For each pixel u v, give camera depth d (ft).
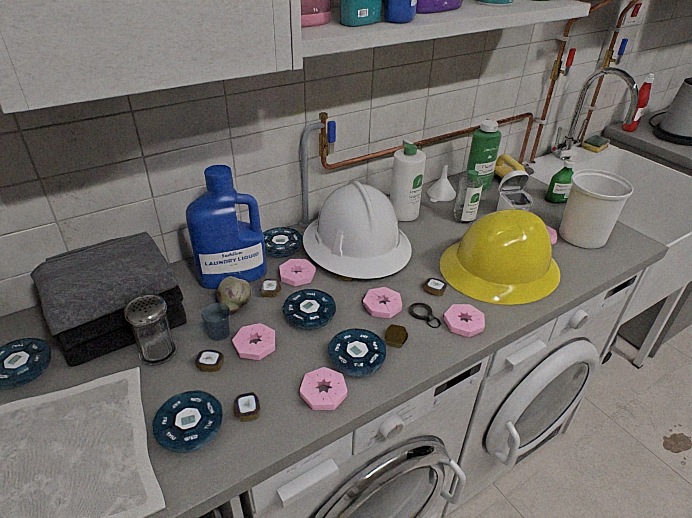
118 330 3.260
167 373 3.160
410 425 3.599
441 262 4.141
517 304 3.769
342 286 3.891
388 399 3.039
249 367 3.215
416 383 3.142
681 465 5.911
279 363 3.248
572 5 4.047
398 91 4.489
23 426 2.811
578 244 4.387
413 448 3.666
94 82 2.256
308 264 4.015
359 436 3.225
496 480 5.706
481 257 3.780
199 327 3.495
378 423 3.277
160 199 3.772
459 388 3.701
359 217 3.872
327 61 3.938
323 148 4.215
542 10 3.864
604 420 6.393
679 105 6.170
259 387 3.089
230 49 2.513
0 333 3.405
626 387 6.831
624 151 6.421
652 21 6.094
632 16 5.757
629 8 5.358
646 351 6.893
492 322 3.605
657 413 6.499
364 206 3.899
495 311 3.700
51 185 3.296
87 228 3.580
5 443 2.725
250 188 4.163
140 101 3.327
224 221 3.493
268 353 3.299
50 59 2.120
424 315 3.622
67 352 3.122
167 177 3.711
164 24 2.290
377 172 4.882
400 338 3.383
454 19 3.495
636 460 5.950
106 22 2.161
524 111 5.638
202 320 3.552
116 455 2.681
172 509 2.474
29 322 3.496
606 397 6.687
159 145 3.552
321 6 3.171
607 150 6.406
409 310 3.665
